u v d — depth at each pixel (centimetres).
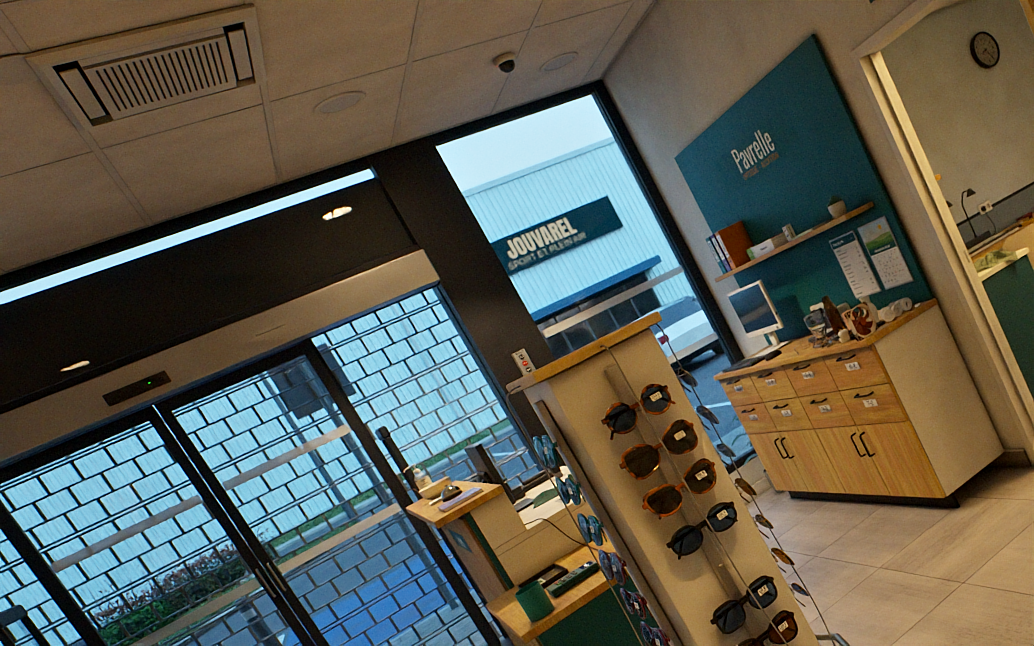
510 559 321.2
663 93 501.0
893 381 385.1
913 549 381.9
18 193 327.6
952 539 372.5
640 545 151.9
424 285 475.8
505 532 320.9
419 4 334.4
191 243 441.7
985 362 398.2
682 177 533.5
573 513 334.6
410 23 347.1
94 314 419.5
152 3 254.3
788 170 437.0
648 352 154.7
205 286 443.6
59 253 403.0
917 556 372.8
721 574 157.6
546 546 328.4
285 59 326.3
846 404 422.1
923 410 393.0
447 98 451.1
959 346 407.0
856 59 363.2
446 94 444.7
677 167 532.1
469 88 452.4
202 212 436.5
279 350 450.2
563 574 300.5
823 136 401.9
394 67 380.4
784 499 551.5
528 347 515.3
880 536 414.7
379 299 463.3
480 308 502.4
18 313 404.9
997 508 381.2
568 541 332.9
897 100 371.7
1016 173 740.8
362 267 473.1
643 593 161.0
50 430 389.4
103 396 398.1
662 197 568.0
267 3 283.5
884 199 390.6
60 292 413.3
